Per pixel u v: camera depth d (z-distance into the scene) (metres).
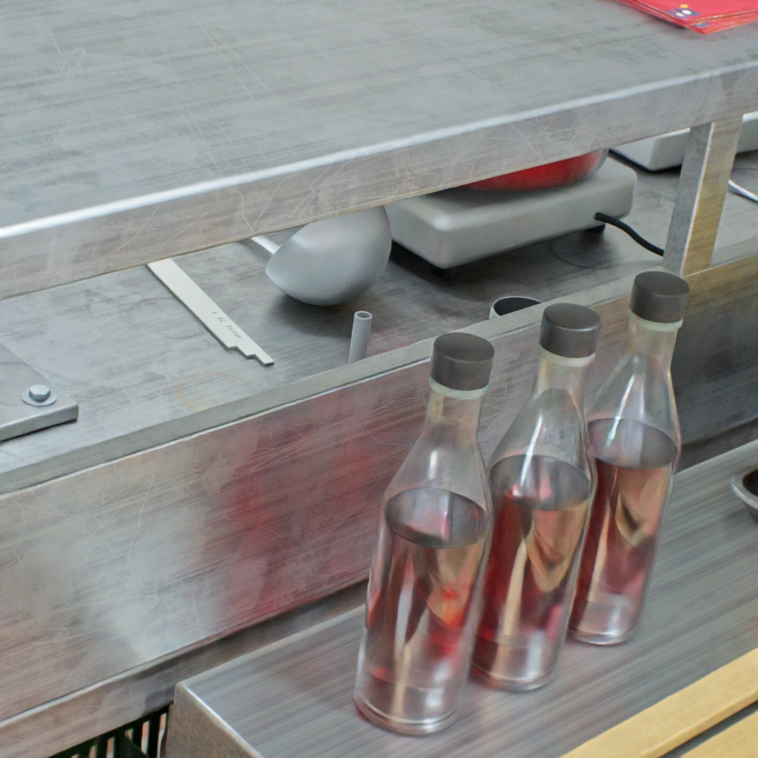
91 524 0.961
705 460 1.383
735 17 0.837
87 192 0.603
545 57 0.766
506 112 0.708
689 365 1.273
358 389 1.053
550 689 1.092
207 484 1.005
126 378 1.342
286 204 0.647
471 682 1.089
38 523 0.936
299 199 0.650
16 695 0.980
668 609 1.175
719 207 1.213
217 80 0.701
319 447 1.053
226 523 1.030
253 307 1.458
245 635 1.116
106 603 0.994
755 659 1.100
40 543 0.943
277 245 1.537
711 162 1.185
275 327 1.434
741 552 1.241
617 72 0.761
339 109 0.690
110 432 1.277
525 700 1.081
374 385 1.061
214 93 0.689
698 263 1.226
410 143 0.675
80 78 0.687
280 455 1.034
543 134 0.722
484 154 0.705
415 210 1.522
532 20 0.806
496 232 1.537
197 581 1.035
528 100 0.721
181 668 1.090
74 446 1.256
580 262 1.599
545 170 1.524
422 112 0.697
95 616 0.993
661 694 1.100
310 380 1.045
